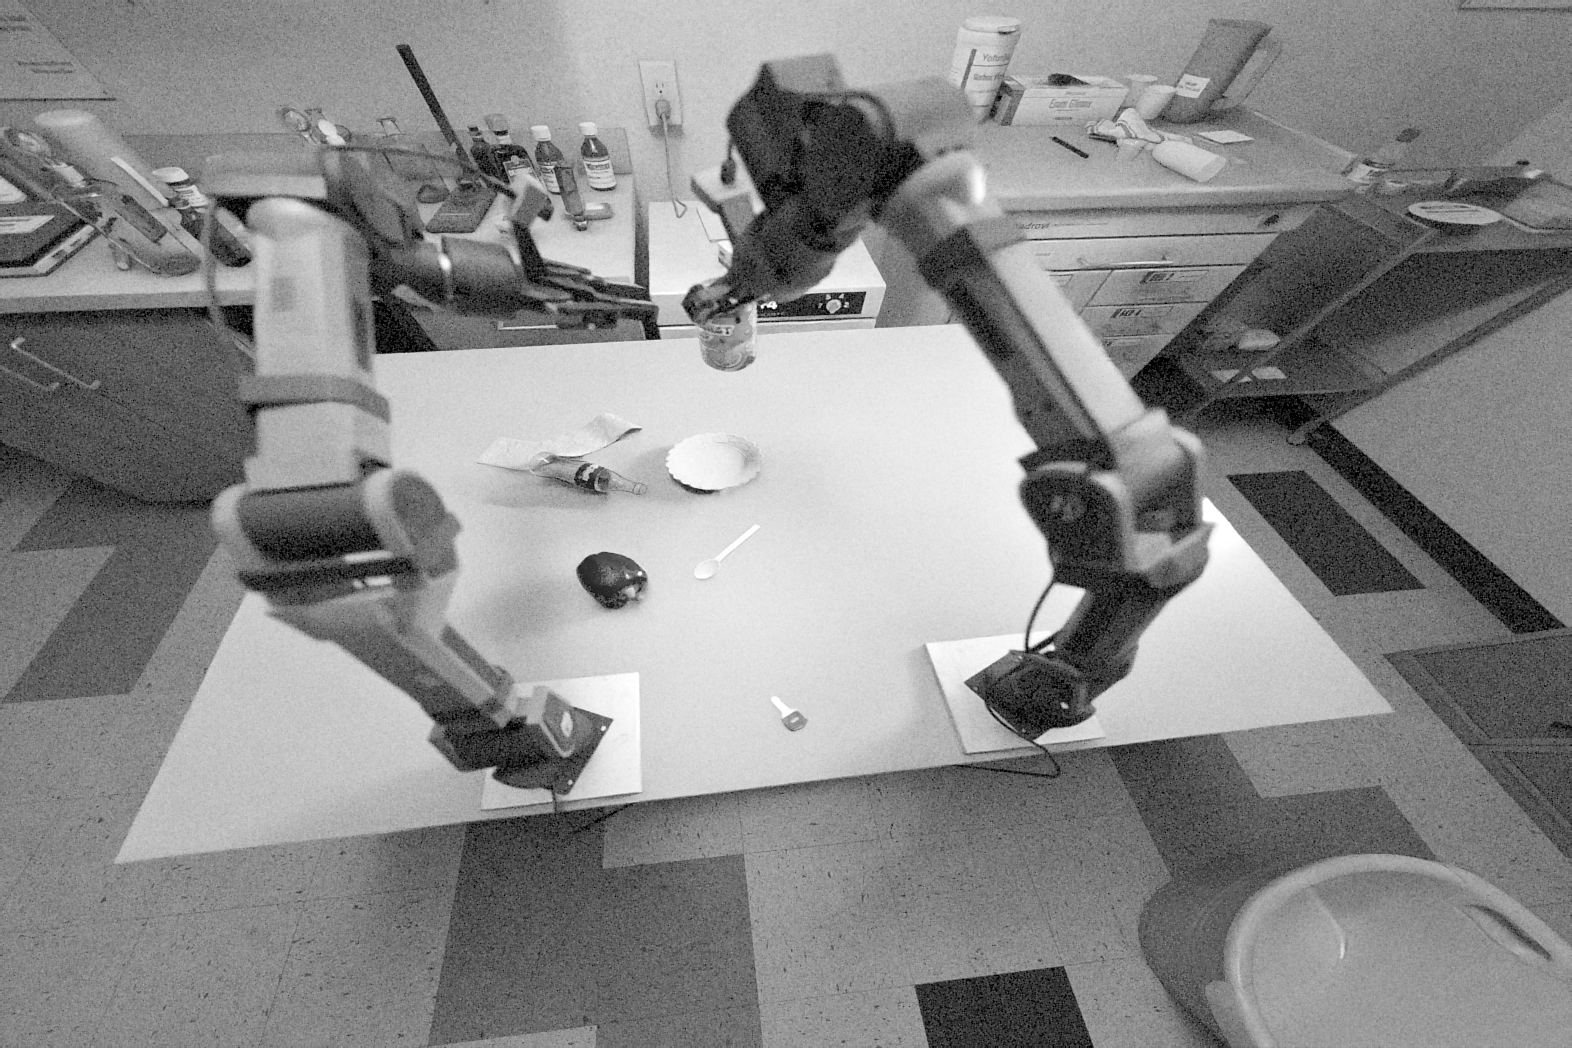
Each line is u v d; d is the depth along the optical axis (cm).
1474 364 146.8
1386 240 114.3
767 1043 93.7
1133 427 26.7
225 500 25.4
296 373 27.0
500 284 40.6
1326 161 94.4
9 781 117.8
